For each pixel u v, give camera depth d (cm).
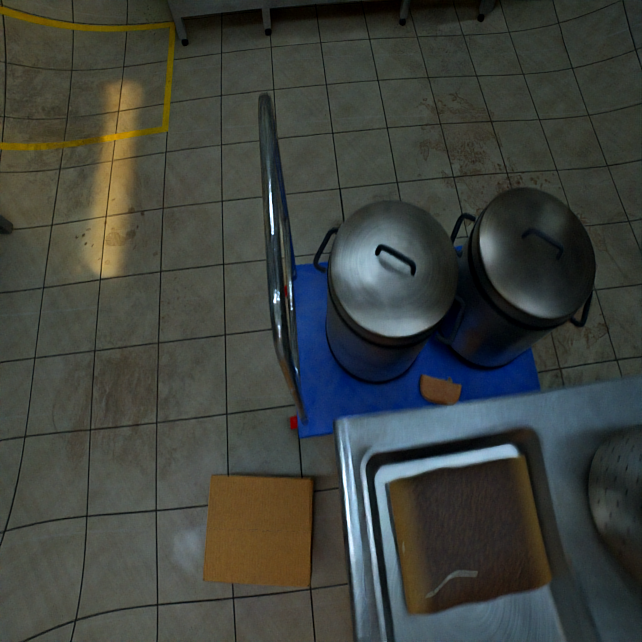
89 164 167.3
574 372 141.0
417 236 88.6
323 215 159.5
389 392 122.4
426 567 48.2
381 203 91.8
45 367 140.4
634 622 49.6
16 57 183.4
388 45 188.2
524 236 87.8
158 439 133.6
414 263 83.0
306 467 131.2
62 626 117.3
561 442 55.6
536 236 88.7
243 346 143.3
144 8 196.0
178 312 147.0
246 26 191.9
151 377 139.8
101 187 163.4
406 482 51.7
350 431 56.1
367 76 181.7
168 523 125.7
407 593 48.4
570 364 141.9
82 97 178.4
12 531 124.6
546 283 85.4
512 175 166.1
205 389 138.7
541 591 49.9
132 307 147.5
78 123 173.9
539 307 84.3
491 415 56.8
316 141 170.3
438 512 49.8
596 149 171.1
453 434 52.1
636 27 189.6
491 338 99.6
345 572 122.0
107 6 195.5
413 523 49.8
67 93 179.0
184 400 137.5
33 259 153.4
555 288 85.2
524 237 87.9
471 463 54.8
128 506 127.0
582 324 92.2
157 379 139.8
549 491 50.0
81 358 141.6
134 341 143.6
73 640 116.2
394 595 49.9
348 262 86.9
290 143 169.9
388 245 87.8
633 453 47.8
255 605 119.0
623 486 47.4
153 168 166.0
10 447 132.0
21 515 125.9
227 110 175.3
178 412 136.3
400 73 182.5
